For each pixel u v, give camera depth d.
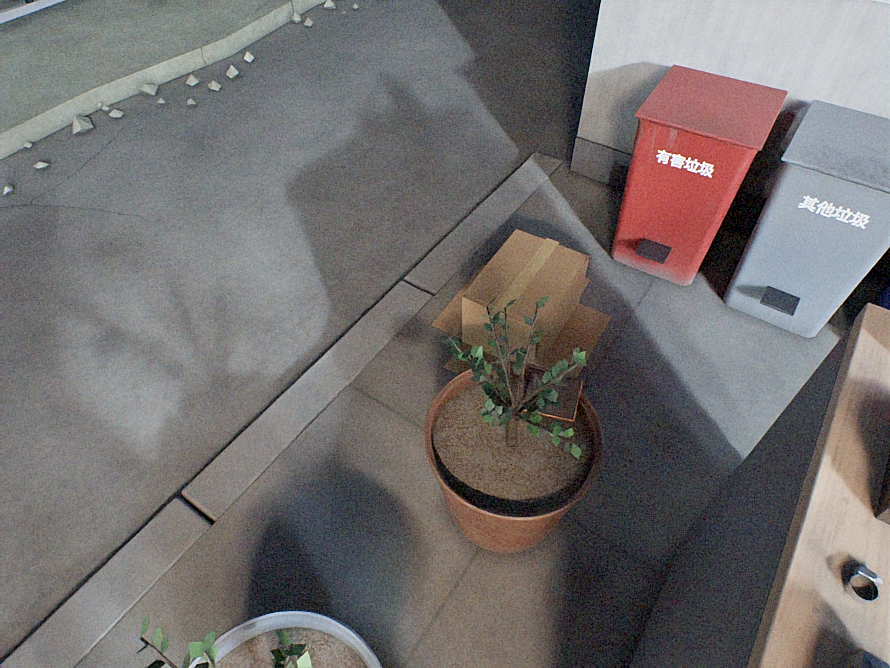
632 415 1.693
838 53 1.701
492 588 1.384
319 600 1.370
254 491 1.552
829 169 1.495
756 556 0.686
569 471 1.254
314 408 1.721
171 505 1.529
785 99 1.857
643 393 1.742
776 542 0.637
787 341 1.867
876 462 0.630
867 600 0.530
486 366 1.052
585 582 1.390
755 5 1.744
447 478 1.246
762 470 0.897
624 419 1.684
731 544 0.848
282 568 1.420
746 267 1.827
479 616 1.344
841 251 1.619
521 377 1.160
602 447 1.244
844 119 1.653
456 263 2.124
